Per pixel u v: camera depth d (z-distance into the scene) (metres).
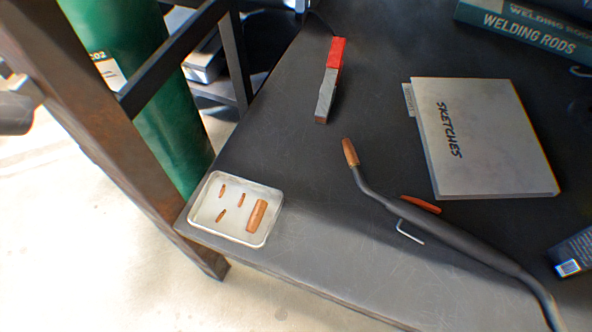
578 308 0.446
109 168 0.384
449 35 0.780
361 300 0.466
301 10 1.166
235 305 0.834
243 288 0.857
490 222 0.525
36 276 0.864
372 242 0.511
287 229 0.524
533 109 0.654
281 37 1.147
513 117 0.619
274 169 0.583
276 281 0.866
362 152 0.600
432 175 0.572
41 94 0.272
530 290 0.465
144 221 0.957
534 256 0.492
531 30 0.741
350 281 0.480
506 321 0.443
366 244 0.510
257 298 0.843
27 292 0.839
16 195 1.003
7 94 0.242
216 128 1.138
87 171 1.050
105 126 0.333
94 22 0.414
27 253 0.900
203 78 0.998
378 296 0.468
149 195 0.445
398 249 0.505
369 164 0.586
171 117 0.619
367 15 0.821
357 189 0.560
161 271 0.880
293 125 0.634
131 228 0.946
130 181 0.400
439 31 0.788
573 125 0.632
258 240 0.512
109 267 0.883
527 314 0.447
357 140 0.614
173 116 0.622
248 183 0.552
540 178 0.547
